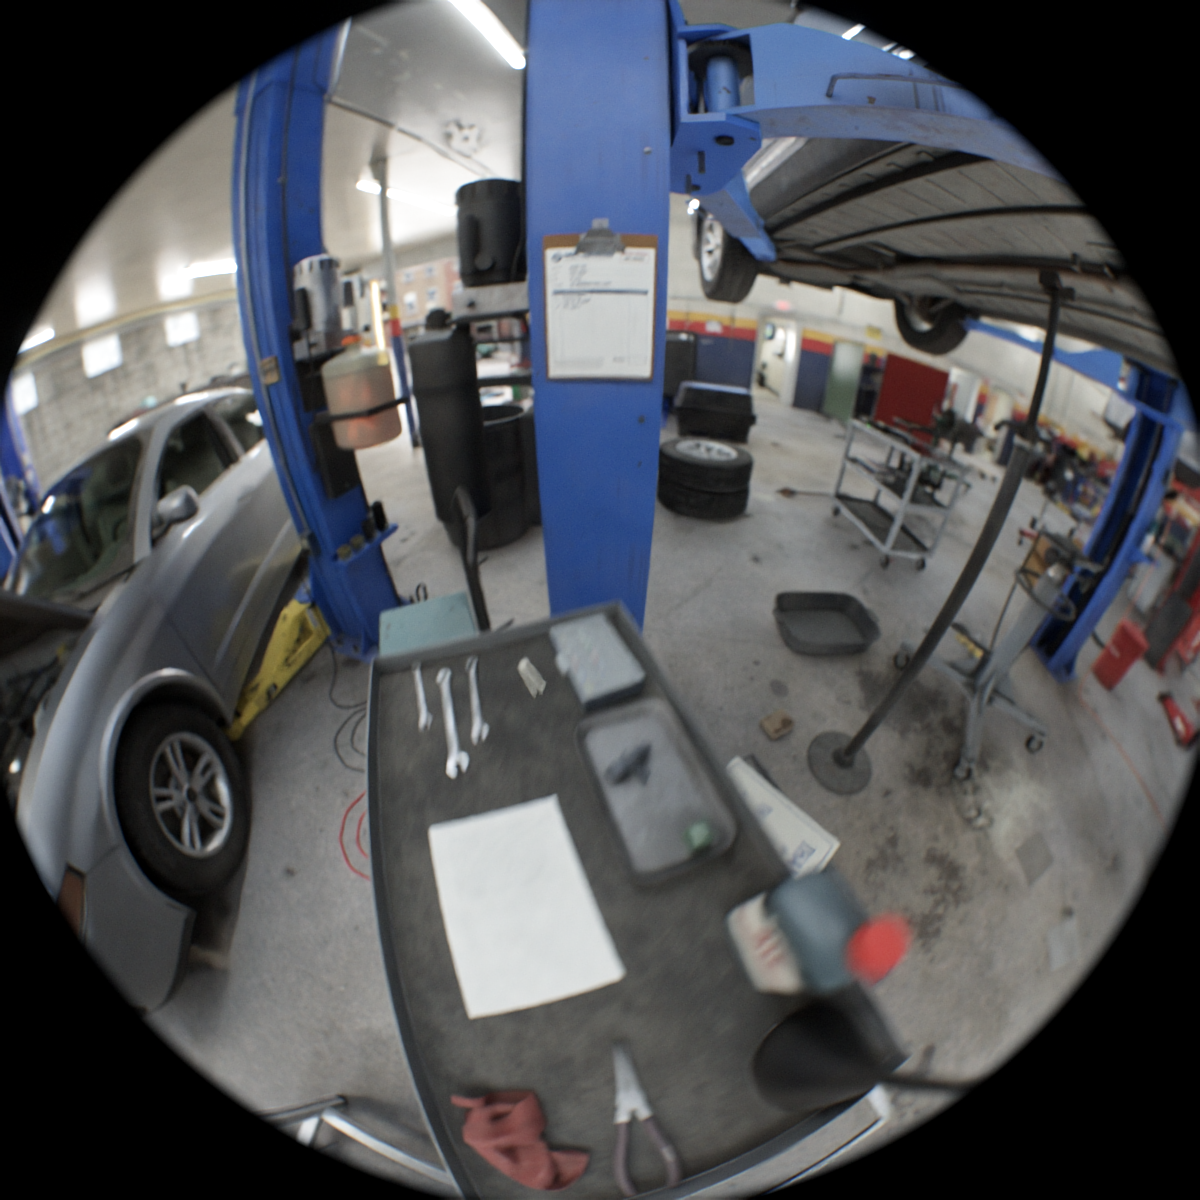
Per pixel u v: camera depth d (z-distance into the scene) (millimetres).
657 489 3095
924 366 4538
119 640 584
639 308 664
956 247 709
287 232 711
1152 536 671
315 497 1280
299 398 1074
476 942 304
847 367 5364
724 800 447
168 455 1736
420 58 838
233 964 528
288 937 687
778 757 1322
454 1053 195
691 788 453
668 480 2834
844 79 167
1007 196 265
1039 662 1522
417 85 1166
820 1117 101
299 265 752
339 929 765
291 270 812
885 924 151
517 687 604
